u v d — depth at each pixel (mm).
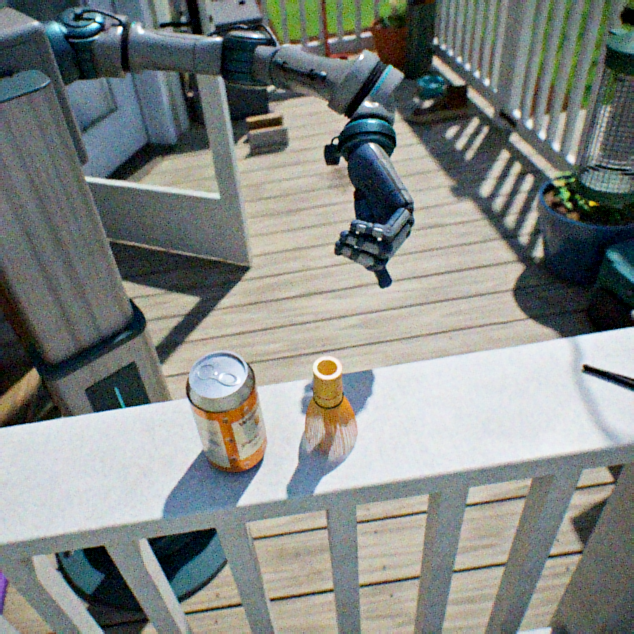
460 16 3225
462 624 1211
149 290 2254
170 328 2064
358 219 636
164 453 595
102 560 1404
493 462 538
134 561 693
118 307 975
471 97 3253
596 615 919
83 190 843
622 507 796
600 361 612
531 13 2549
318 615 1262
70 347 953
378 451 563
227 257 2294
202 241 2299
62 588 767
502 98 2800
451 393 606
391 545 1358
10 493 583
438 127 3026
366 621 1240
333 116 3303
